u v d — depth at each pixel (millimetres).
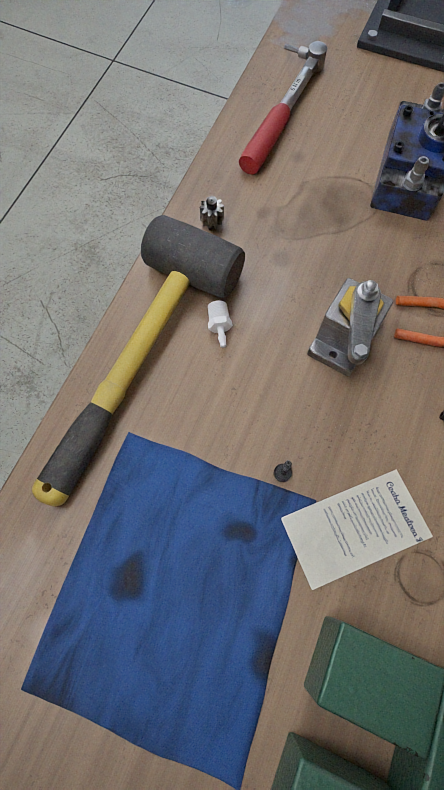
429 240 574
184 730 407
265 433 494
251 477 477
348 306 464
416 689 361
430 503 471
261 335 532
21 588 444
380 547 455
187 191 598
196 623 432
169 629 432
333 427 496
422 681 363
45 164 1763
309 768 345
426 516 467
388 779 393
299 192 598
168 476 477
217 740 404
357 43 675
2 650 427
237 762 400
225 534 458
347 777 352
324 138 626
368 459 485
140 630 431
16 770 399
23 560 452
